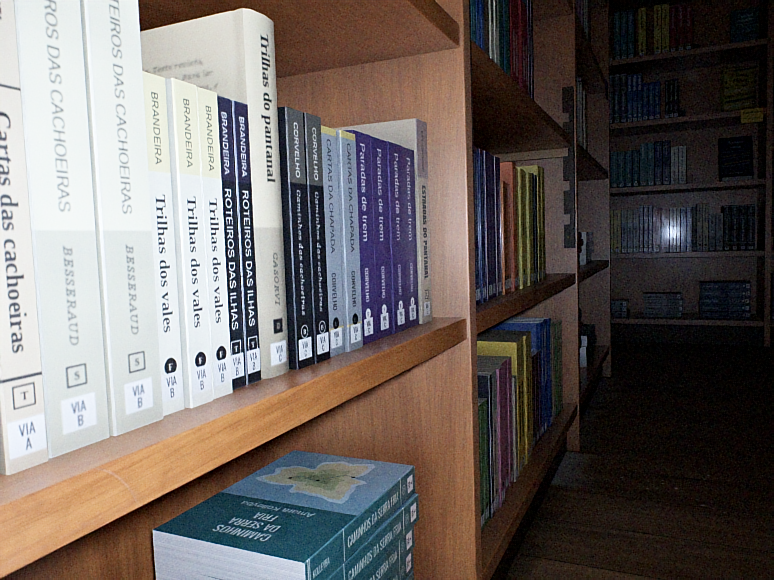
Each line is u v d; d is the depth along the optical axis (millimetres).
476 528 718
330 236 477
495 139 1308
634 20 3010
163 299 322
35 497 224
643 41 2951
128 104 297
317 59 699
